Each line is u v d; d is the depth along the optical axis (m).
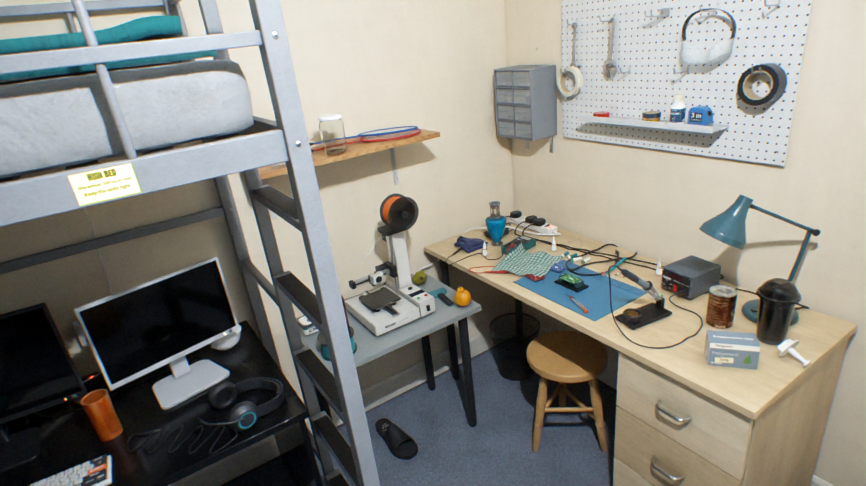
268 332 2.067
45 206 0.798
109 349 1.449
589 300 1.799
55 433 1.485
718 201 1.779
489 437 2.286
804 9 1.389
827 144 1.459
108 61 0.791
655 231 2.032
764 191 1.641
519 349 2.777
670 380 1.446
